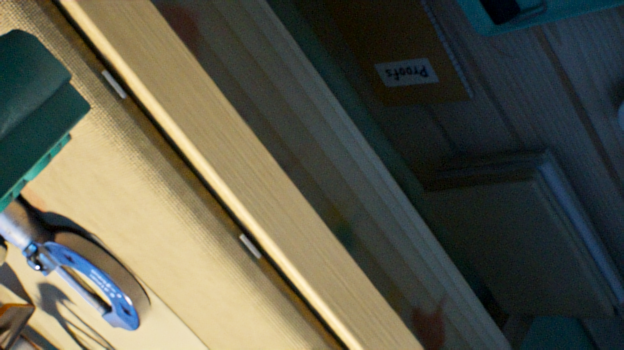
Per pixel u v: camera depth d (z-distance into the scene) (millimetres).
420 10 913
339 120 354
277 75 333
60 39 234
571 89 898
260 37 328
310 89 344
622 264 1048
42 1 232
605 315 1027
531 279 1065
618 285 1029
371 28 984
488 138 1026
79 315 448
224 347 327
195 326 329
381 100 1077
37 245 336
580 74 858
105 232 307
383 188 369
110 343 454
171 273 296
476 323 407
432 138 1093
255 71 326
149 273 312
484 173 1015
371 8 957
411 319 375
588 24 802
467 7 863
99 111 242
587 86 864
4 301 587
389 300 367
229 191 267
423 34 939
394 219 372
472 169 1045
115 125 245
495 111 982
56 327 524
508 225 1010
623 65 812
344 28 1012
